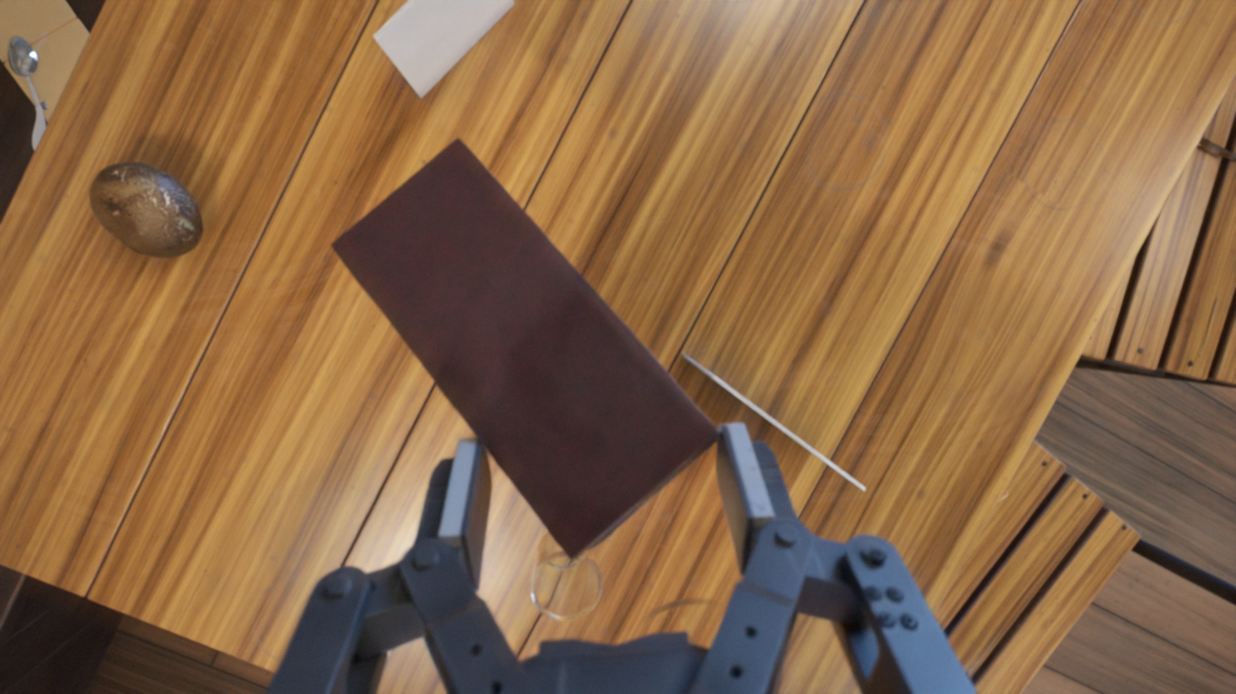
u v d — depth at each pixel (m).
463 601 0.144
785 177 0.466
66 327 0.423
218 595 0.453
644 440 0.179
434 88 0.432
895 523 0.506
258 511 0.450
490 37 0.433
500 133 0.440
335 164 0.431
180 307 0.429
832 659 0.513
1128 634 1.430
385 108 0.430
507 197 0.200
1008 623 0.867
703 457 0.482
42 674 0.961
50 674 0.990
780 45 0.455
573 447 0.181
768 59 0.455
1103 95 0.487
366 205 0.436
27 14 0.648
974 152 0.480
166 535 0.444
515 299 0.193
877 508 0.503
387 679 0.474
